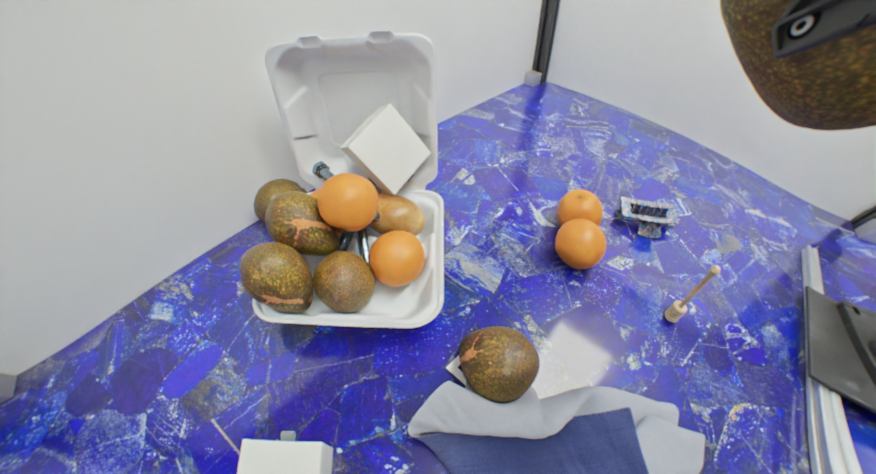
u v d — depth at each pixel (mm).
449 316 396
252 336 374
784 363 319
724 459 256
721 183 594
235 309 399
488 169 608
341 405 321
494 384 270
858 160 468
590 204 442
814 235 484
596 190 566
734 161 662
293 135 423
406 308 403
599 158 640
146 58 283
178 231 417
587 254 396
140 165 336
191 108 353
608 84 809
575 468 263
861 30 72
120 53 260
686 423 289
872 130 441
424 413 278
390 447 293
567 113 784
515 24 742
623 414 288
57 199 274
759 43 92
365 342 372
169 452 270
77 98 250
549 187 570
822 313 338
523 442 290
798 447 254
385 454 288
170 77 314
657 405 291
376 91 412
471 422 265
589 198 447
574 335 374
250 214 500
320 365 351
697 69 620
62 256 300
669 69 670
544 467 270
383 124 396
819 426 255
